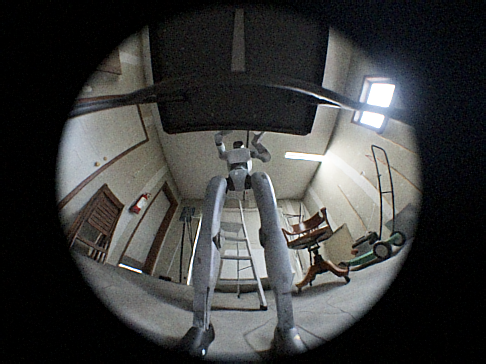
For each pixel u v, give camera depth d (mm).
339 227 1650
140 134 1453
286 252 264
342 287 374
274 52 241
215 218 379
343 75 1067
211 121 435
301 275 1617
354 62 766
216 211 396
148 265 1509
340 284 454
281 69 285
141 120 1395
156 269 1578
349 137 1453
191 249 2082
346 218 1548
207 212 386
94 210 576
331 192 2045
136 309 163
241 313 353
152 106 1546
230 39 212
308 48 208
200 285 217
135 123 1281
